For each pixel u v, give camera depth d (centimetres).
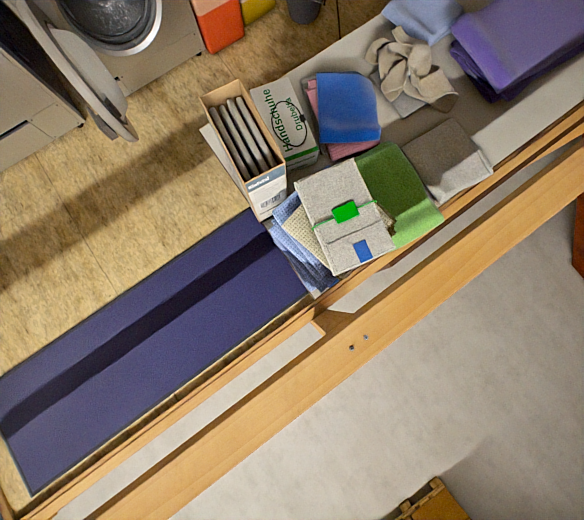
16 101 126.3
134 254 145.1
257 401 44.5
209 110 56.0
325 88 77.1
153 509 42.0
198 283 142.4
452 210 101.0
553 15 76.0
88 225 147.3
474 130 80.8
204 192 150.7
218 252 145.0
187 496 42.3
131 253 145.1
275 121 73.1
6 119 129.7
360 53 84.5
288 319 140.6
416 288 47.5
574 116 107.4
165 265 143.3
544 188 50.5
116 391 134.0
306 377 45.1
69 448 129.9
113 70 140.3
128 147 154.4
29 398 133.2
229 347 137.2
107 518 41.7
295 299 141.1
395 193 72.3
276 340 93.4
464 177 74.4
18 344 137.6
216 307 140.6
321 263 57.4
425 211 70.3
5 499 126.4
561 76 83.8
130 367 135.8
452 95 79.9
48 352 136.1
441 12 84.0
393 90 79.6
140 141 155.0
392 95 79.4
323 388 44.8
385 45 77.7
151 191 150.5
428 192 77.8
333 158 75.3
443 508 218.4
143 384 134.6
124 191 150.4
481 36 72.0
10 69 115.9
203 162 153.4
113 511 41.9
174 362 136.3
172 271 142.9
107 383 134.6
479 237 49.0
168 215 148.5
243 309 140.6
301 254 59.1
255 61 163.5
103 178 151.4
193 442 44.1
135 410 132.4
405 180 72.4
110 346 137.3
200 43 156.5
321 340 49.9
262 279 143.0
